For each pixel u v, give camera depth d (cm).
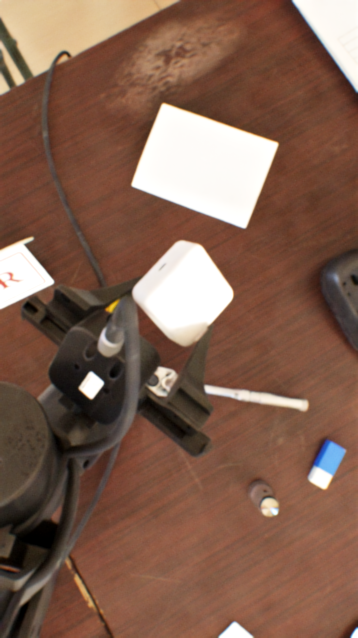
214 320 49.7
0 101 53.3
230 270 50.5
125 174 52.0
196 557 46.4
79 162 52.3
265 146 50.3
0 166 52.3
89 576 46.2
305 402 46.4
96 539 46.7
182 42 54.3
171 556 46.4
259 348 49.3
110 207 51.5
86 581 46.2
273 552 46.5
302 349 49.3
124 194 51.7
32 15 137.9
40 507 21.1
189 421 28.7
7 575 19.1
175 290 32.9
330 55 53.9
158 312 32.6
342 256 47.0
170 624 45.6
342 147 52.4
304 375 48.9
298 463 47.6
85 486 47.4
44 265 50.6
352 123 52.8
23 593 19.2
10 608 18.3
